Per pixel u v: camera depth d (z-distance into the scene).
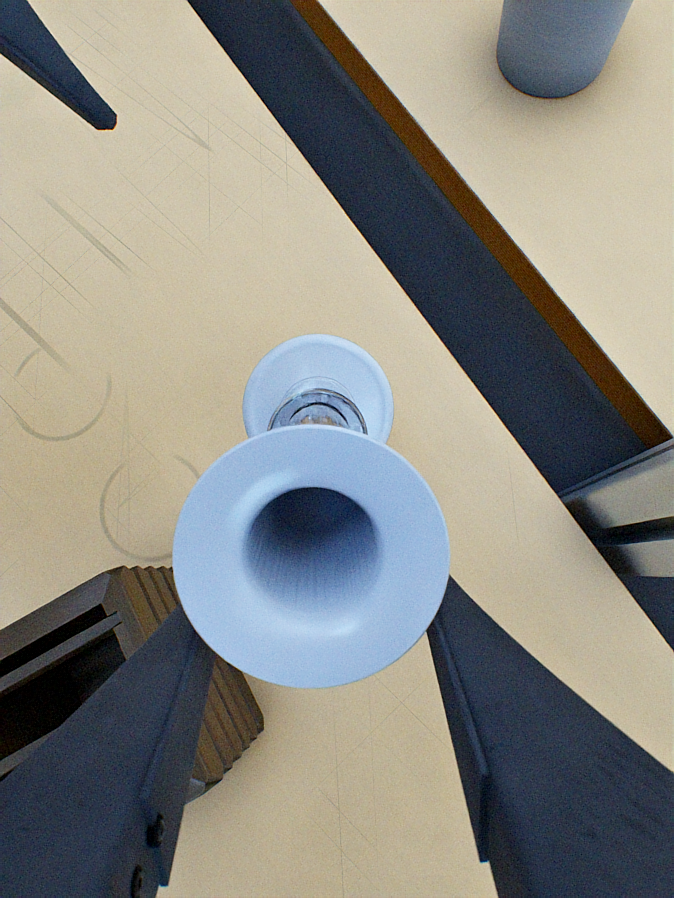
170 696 0.097
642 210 0.415
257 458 0.102
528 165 0.429
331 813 0.363
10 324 0.443
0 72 0.486
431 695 0.370
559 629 0.370
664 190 0.416
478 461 0.394
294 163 0.446
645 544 0.333
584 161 0.426
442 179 0.460
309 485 0.107
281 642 0.110
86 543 0.408
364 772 0.366
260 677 0.110
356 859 0.357
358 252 0.429
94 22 0.486
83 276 0.445
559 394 0.577
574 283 0.410
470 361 0.762
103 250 0.448
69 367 0.433
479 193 0.429
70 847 0.071
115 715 0.093
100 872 0.069
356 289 0.424
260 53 0.782
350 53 0.473
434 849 0.354
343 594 0.118
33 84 0.481
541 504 0.385
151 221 0.448
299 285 0.428
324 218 0.436
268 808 0.367
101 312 0.438
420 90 0.448
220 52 0.470
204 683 0.112
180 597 0.106
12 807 0.077
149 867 0.080
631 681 0.361
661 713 0.357
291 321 0.424
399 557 0.108
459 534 0.386
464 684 0.095
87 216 0.454
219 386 0.420
